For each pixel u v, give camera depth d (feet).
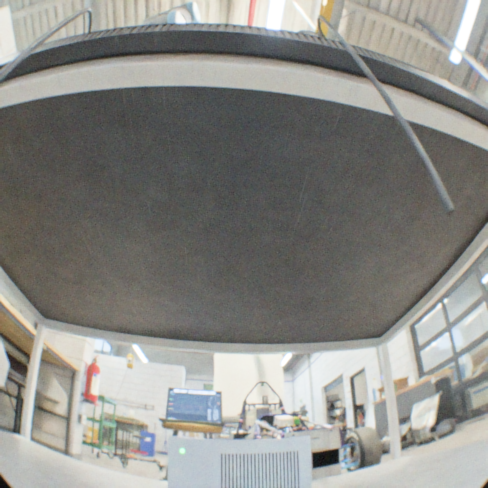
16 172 1.778
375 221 2.291
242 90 1.494
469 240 2.529
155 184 1.978
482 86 10.642
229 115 1.609
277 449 2.173
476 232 2.428
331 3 5.228
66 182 1.909
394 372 18.682
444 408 10.379
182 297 3.183
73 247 2.508
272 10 9.095
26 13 8.787
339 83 1.323
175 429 3.972
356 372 24.793
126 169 1.866
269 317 3.587
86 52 1.184
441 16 10.763
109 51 1.206
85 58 1.256
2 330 5.645
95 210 2.146
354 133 1.684
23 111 1.412
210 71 1.287
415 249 2.606
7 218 2.166
